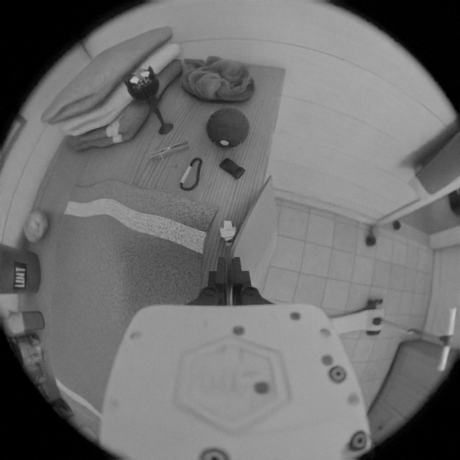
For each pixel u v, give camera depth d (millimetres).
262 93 318
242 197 267
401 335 938
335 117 468
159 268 246
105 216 269
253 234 246
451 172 251
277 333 68
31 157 251
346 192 906
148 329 67
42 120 159
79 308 236
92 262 253
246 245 220
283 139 676
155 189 270
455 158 214
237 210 263
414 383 508
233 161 272
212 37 272
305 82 377
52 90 206
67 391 187
